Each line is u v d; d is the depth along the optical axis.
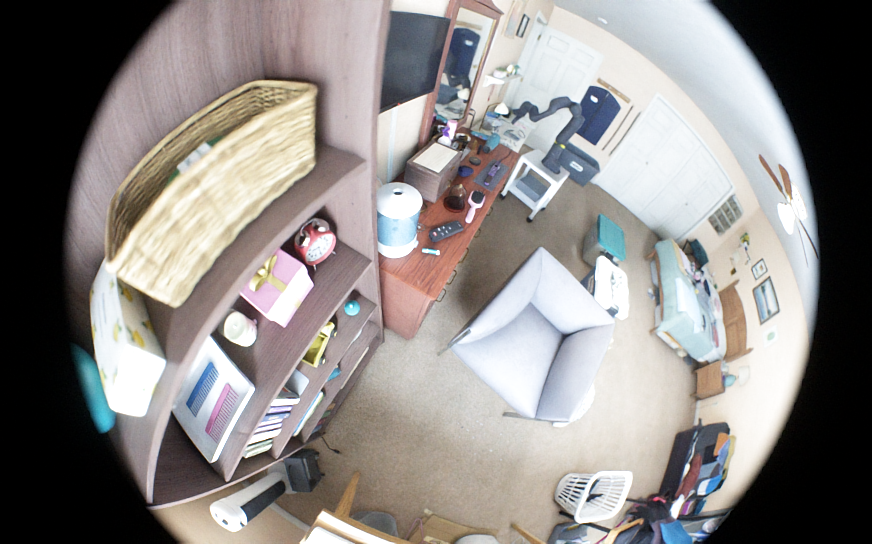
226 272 0.201
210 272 0.194
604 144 2.792
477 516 0.977
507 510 1.015
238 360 0.389
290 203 0.266
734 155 1.139
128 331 0.072
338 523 0.416
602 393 1.599
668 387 1.719
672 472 0.967
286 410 0.574
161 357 0.116
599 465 1.233
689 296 1.746
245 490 0.466
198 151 0.175
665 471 1.100
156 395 0.094
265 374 0.397
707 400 1.436
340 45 0.187
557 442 1.342
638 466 1.195
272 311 0.388
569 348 1.121
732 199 1.577
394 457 1.151
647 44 0.900
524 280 1.133
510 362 1.139
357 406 1.276
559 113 2.722
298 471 0.770
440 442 1.257
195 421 0.259
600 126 2.546
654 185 2.717
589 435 1.386
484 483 1.132
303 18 0.152
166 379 0.113
